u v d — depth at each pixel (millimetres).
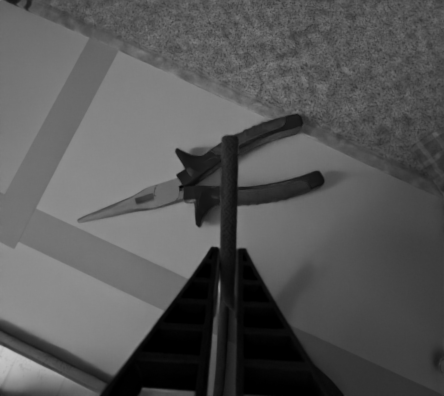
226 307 232
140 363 105
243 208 249
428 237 243
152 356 104
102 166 257
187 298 127
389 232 244
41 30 275
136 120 261
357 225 246
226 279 156
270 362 102
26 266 247
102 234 249
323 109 255
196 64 263
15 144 261
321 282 240
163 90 265
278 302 239
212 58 263
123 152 258
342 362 232
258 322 129
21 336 240
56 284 244
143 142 259
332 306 238
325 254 243
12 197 254
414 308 236
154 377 109
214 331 237
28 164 258
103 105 264
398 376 230
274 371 102
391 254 242
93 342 238
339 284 240
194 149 257
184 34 267
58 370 222
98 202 253
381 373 230
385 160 248
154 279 243
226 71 262
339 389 225
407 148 249
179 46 266
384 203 248
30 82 268
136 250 247
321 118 254
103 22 270
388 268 241
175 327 115
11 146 261
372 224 246
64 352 237
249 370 103
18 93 267
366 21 265
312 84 258
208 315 119
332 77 259
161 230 248
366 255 242
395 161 248
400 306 237
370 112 254
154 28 268
